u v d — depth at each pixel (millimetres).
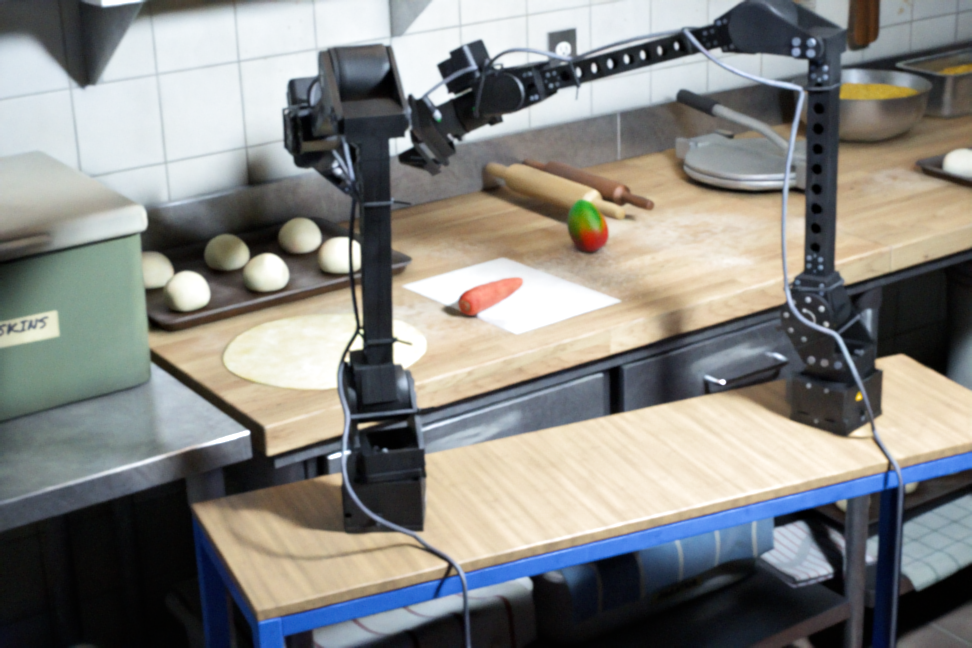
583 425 2346
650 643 2995
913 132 3570
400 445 2108
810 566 3207
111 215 2292
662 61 2305
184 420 2278
